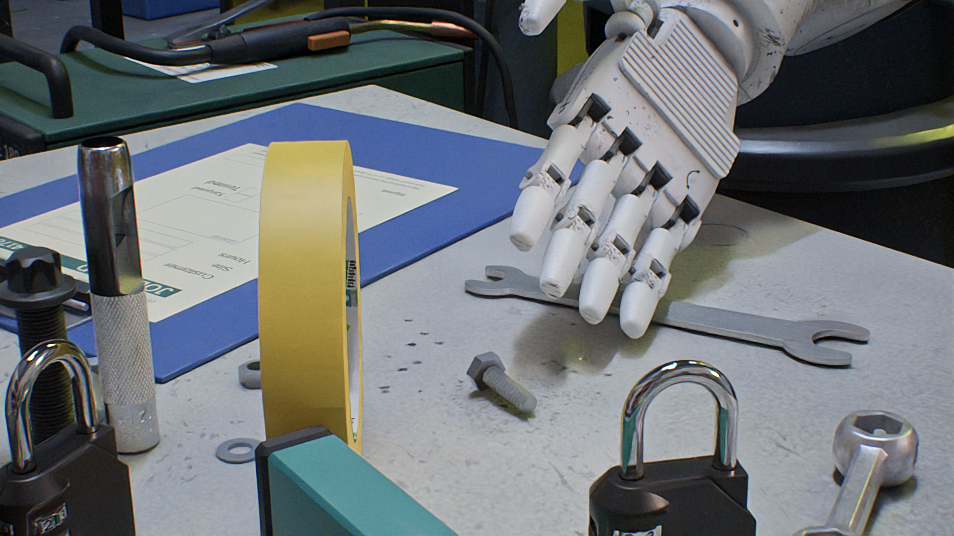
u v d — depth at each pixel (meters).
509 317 0.633
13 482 0.405
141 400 0.519
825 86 1.038
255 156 0.840
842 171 1.005
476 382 0.561
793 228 0.730
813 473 0.506
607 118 0.627
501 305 0.645
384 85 1.733
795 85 1.031
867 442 0.487
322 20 1.789
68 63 1.756
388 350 0.604
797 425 0.539
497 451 0.524
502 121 1.965
